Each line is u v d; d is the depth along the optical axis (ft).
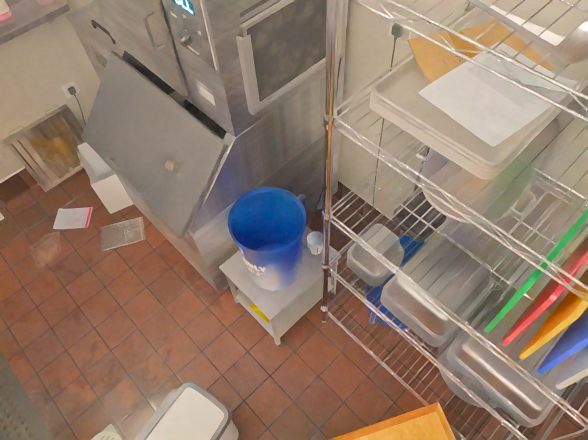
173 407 5.504
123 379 7.042
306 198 7.449
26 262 8.253
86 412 6.797
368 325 7.321
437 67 3.551
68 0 7.578
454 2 4.422
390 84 3.489
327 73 3.231
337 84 5.997
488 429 6.418
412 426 4.296
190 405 5.507
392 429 4.290
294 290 6.281
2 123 8.021
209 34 4.112
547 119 3.203
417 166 6.383
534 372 4.565
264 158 5.872
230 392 6.855
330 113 3.539
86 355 7.268
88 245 8.386
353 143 7.211
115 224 8.610
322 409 6.664
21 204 8.976
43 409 6.849
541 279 5.099
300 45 4.958
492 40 3.713
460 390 5.967
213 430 5.344
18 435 6.646
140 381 7.007
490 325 3.825
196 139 5.385
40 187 9.187
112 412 6.780
